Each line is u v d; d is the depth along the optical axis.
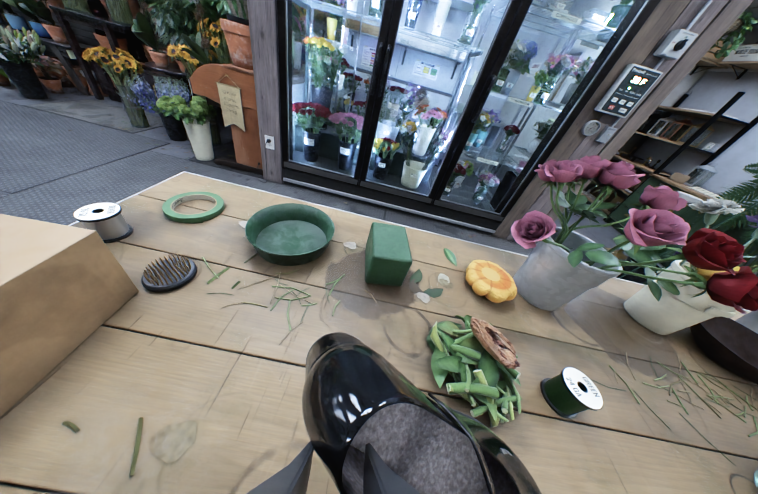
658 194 0.397
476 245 0.624
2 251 0.215
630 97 1.555
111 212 0.368
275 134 1.999
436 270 0.507
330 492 0.220
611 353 0.437
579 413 0.332
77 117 2.426
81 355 0.258
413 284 0.456
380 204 2.320
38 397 0.226
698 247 0.268
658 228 0.265
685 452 0.323
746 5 1.283
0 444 0.199
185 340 0.293
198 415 0.241
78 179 1.698
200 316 0.320
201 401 0.251
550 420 0.316
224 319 0.324
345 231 0.543
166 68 2.385
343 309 0.379
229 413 0.248
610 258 0.328
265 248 0.440
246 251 0.428
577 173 0.382
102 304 0.279
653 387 0.395
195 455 0.219
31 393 0.227
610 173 0.388
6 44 2.205
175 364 0.271
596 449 0.300
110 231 0.373
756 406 0.412
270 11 1.506
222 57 2.320
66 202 1.505
